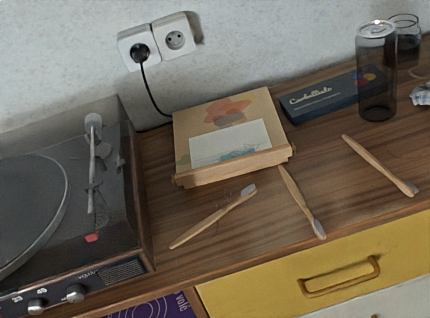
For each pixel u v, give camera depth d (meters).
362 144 0.765
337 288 0.682
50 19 0.820
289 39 0.935
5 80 0.873
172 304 0.882
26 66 0.864
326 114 0.851
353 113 0.833
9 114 0.918
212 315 0.725
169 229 0.732
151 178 0.842
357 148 0.746
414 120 0.776
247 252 0.657
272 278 0.696
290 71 0.982
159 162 0.872
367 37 0.692
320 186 0.717
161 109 0.978
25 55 0.851
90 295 0.672
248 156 0.763
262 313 0.750
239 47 0.925
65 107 0.932
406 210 0.644
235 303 0.717
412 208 0.644
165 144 0.912
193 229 0.709
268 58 0.953
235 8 0.873
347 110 0.844
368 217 0.648
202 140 0.852
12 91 0.889
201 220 0.729
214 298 0.698
